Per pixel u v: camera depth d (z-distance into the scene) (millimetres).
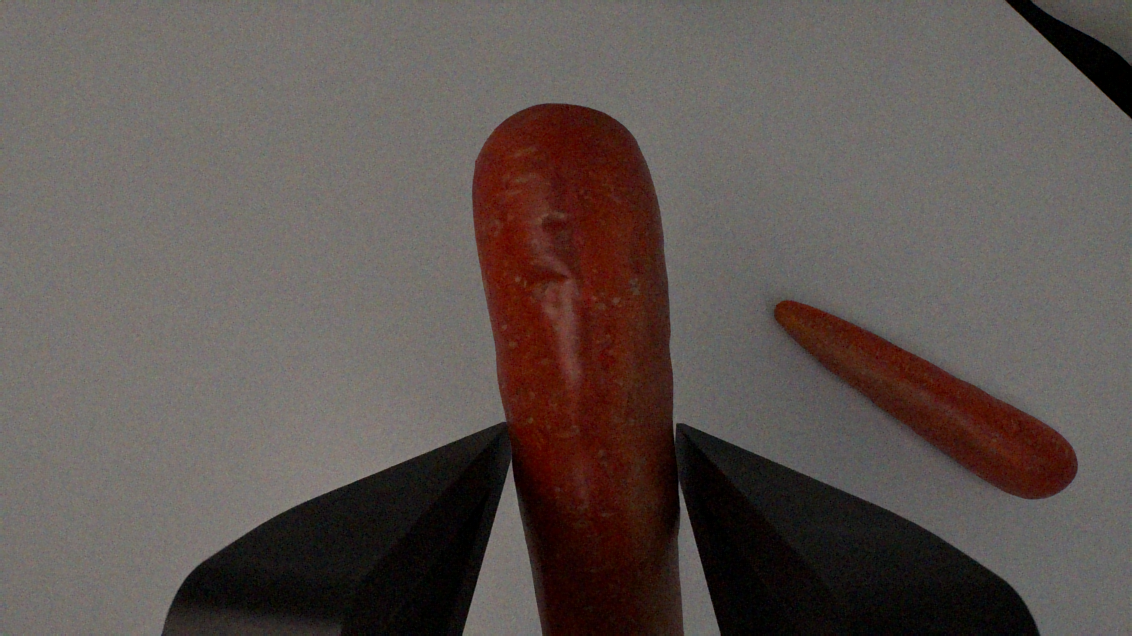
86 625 330
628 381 117
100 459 351
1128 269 366
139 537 340
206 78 413
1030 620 65
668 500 123
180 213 388
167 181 394
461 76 409
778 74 404
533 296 117
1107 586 324
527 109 125
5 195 394
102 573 336
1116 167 383
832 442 345
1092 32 404
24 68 417
